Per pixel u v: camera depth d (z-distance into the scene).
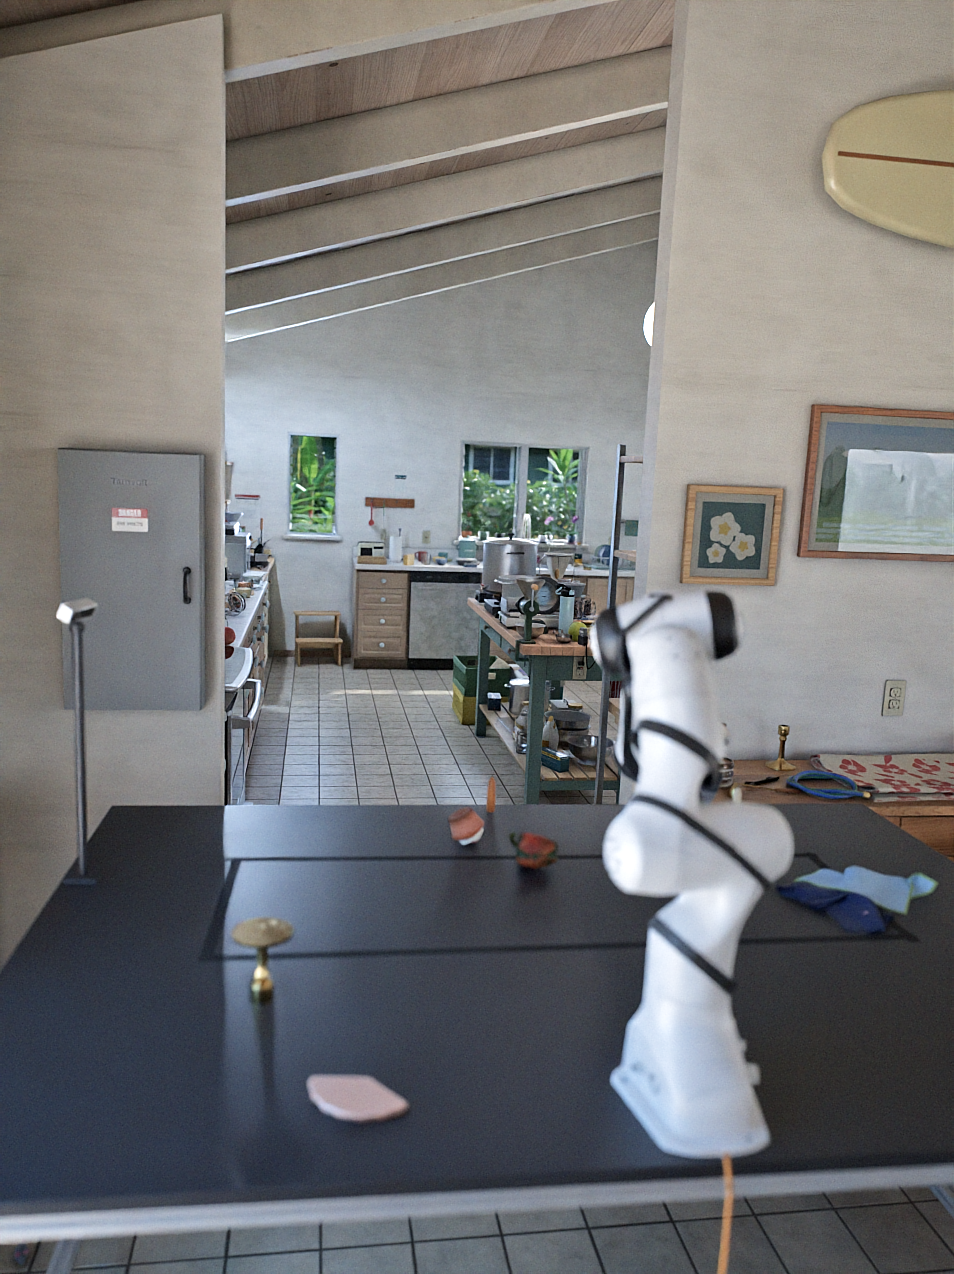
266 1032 1.416
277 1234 2.211
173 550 2.633
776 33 2.754
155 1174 1.124
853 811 2.507
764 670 3.075
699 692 1.296
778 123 2.797
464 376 8.778
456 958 1.656
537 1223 2.277
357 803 5.092
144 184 2.574
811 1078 1.362
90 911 1.770
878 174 2.769
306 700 7.302
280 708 7.021
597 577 8.659
